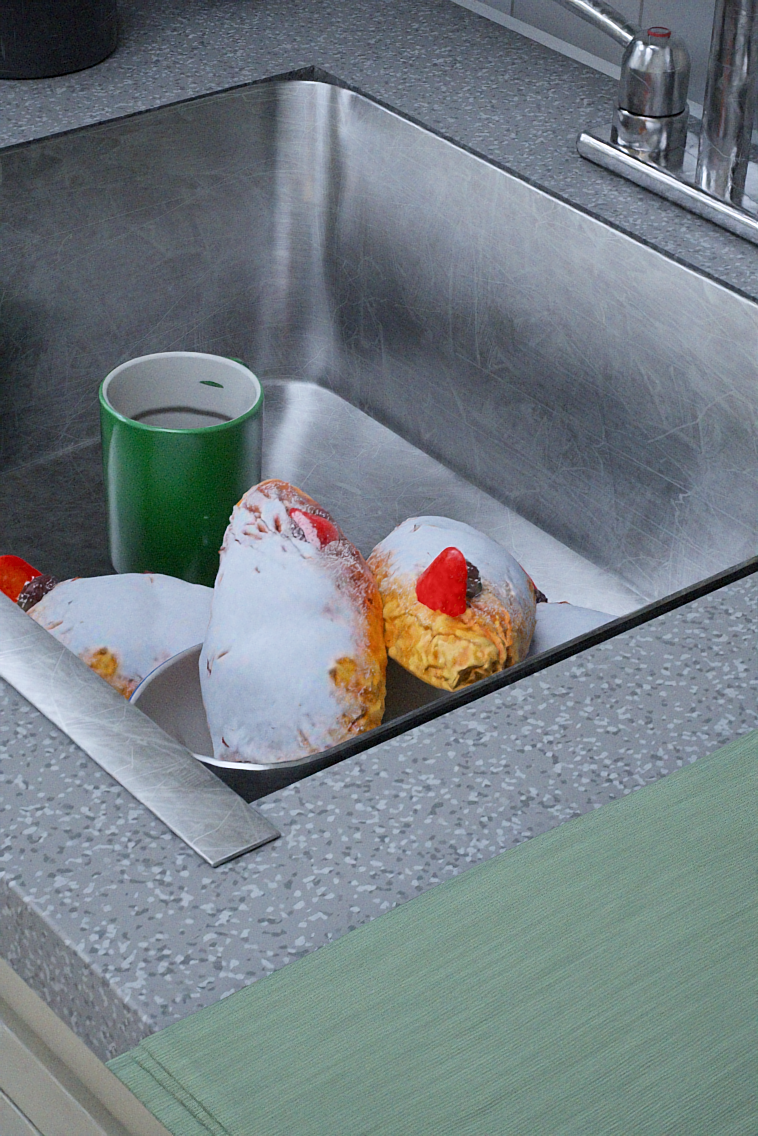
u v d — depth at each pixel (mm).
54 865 785
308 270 1373
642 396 1200
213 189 1325
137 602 1130
